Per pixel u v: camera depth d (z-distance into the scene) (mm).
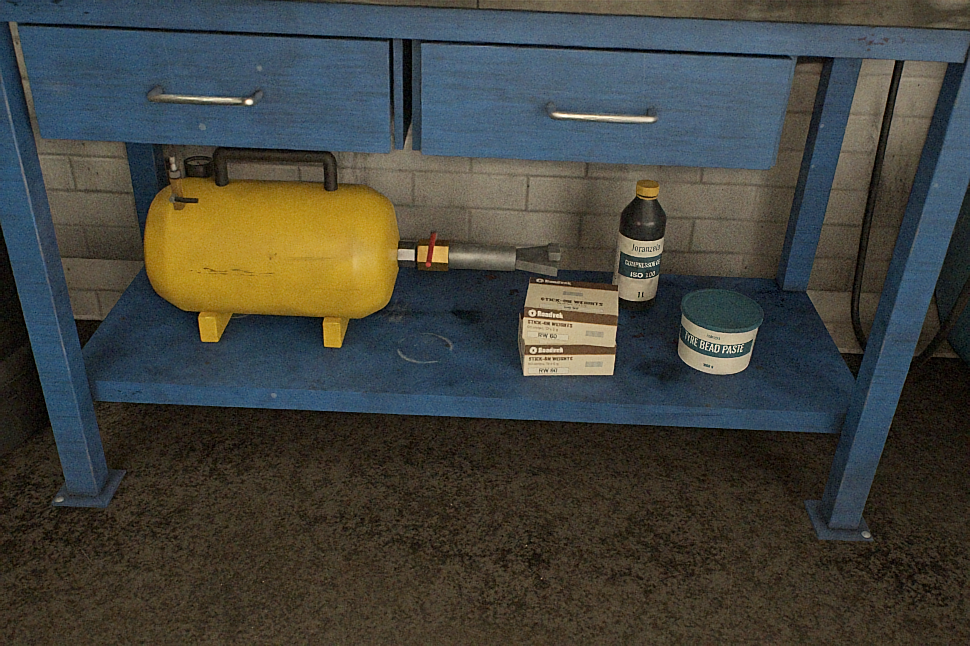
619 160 1224
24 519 1495
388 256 1532
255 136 1219
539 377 1540
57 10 1143
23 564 1413
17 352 1593
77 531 1476
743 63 1156
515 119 1199
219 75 1179
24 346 1609
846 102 1639
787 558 1483
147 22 1148
